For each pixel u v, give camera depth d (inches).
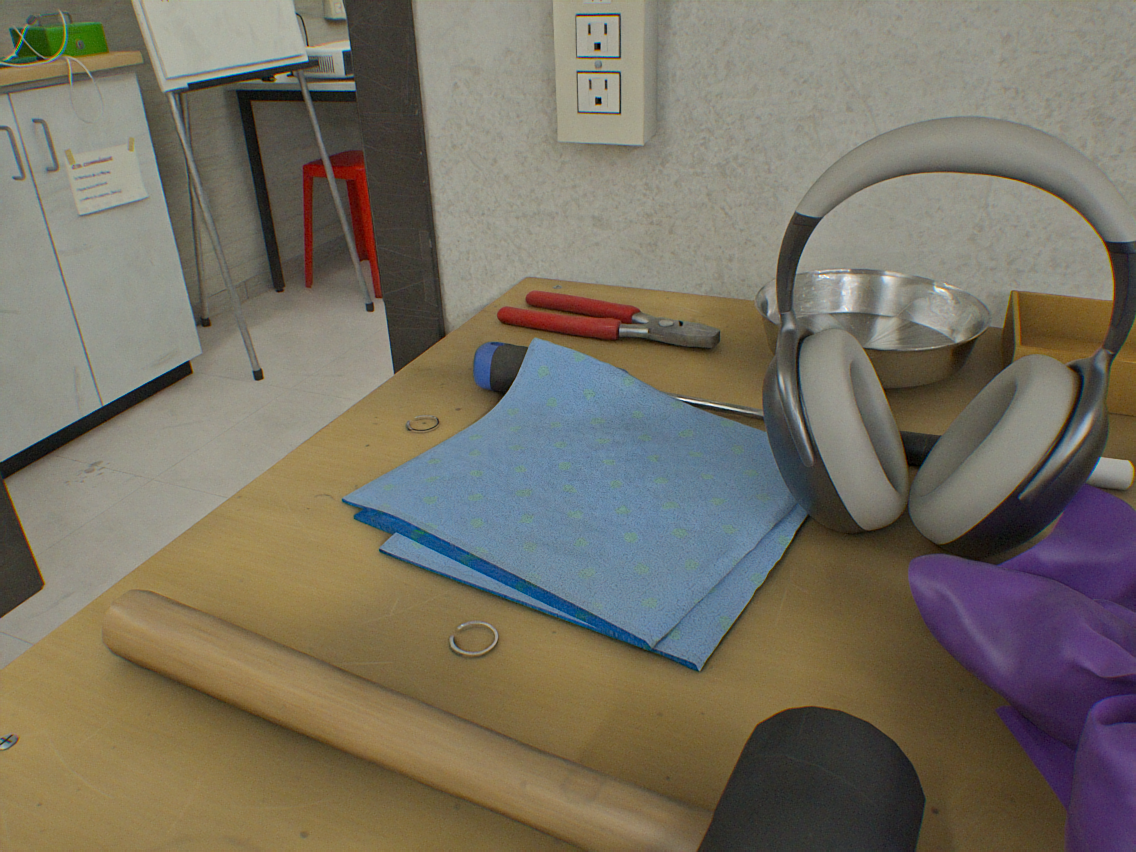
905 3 23.25
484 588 15.32
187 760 12.30
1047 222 24.30
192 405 94.46
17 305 78.10
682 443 19.16
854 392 16.36
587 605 14.49
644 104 25.75
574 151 28.87
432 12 28.58
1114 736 8.92
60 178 80.02
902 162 13.27
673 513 16.78
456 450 19.55
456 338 25.87
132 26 99.13
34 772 12.15
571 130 26.91
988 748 11.99
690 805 9.89
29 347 79.88
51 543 72.11
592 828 9.81
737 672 13.49
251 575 16.08
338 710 11.59
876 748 9.57
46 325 81.16
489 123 29.59
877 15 23.65
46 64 76.07
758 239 27.80
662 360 23.96
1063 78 22.59
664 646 13.80
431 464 19.06
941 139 12.87
